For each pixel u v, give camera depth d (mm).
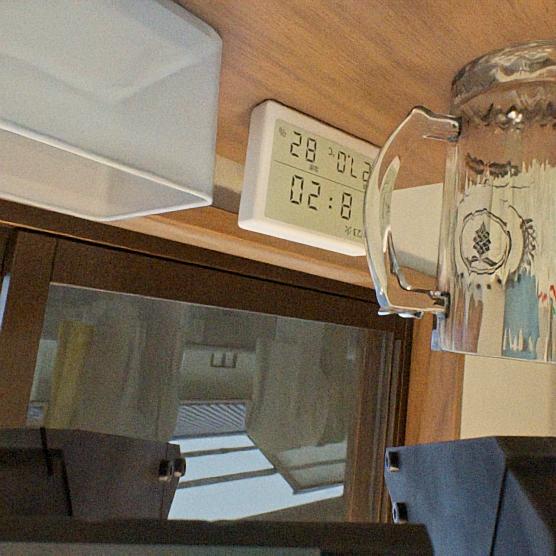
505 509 76
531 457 75
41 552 56
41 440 78
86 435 85
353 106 314
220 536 59
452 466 99
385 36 239
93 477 89
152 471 129
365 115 325
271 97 315
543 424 1015
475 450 87
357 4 218
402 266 641
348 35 241
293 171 321
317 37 246
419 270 691
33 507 68
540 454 75
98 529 59
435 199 726
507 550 75
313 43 251
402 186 461
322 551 57
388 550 57
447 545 101
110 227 454
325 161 338
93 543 58
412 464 129
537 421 992
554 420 1061
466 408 781
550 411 1045
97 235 445
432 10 217
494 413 852
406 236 670
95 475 90
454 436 727
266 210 307
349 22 231
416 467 125
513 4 207
